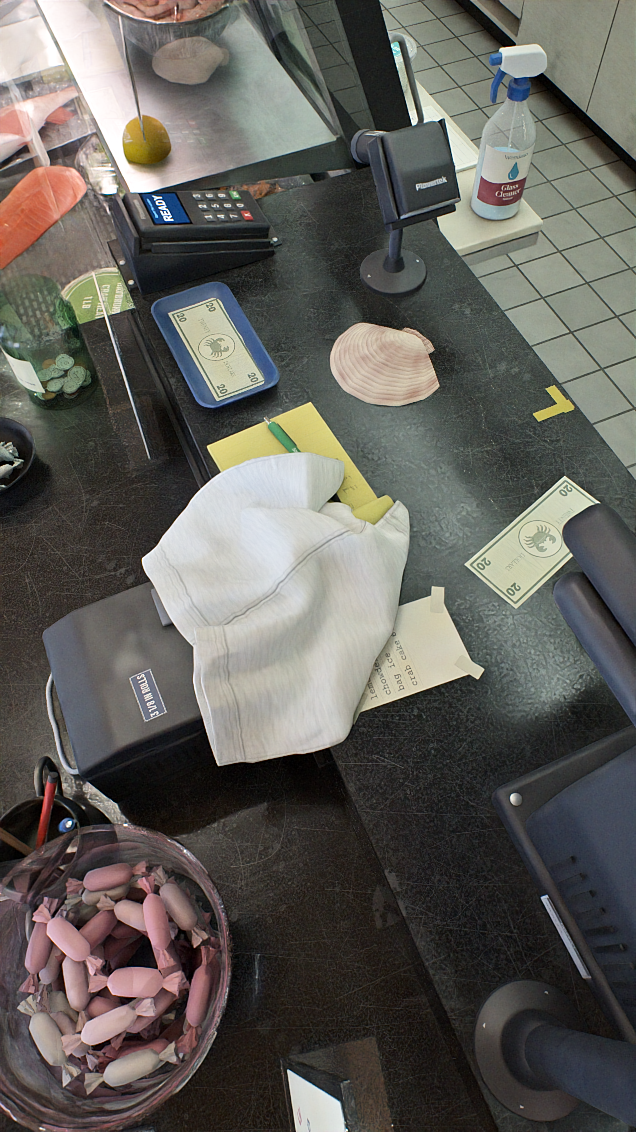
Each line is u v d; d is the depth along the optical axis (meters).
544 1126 0.518
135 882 0.583
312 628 0.689
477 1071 0.534
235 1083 0.628
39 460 0.952
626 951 0.483
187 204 0.913
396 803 0.626
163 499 0.919
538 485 0.781
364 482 0.778
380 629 0.683
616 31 2.251
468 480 0.786
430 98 1.479
